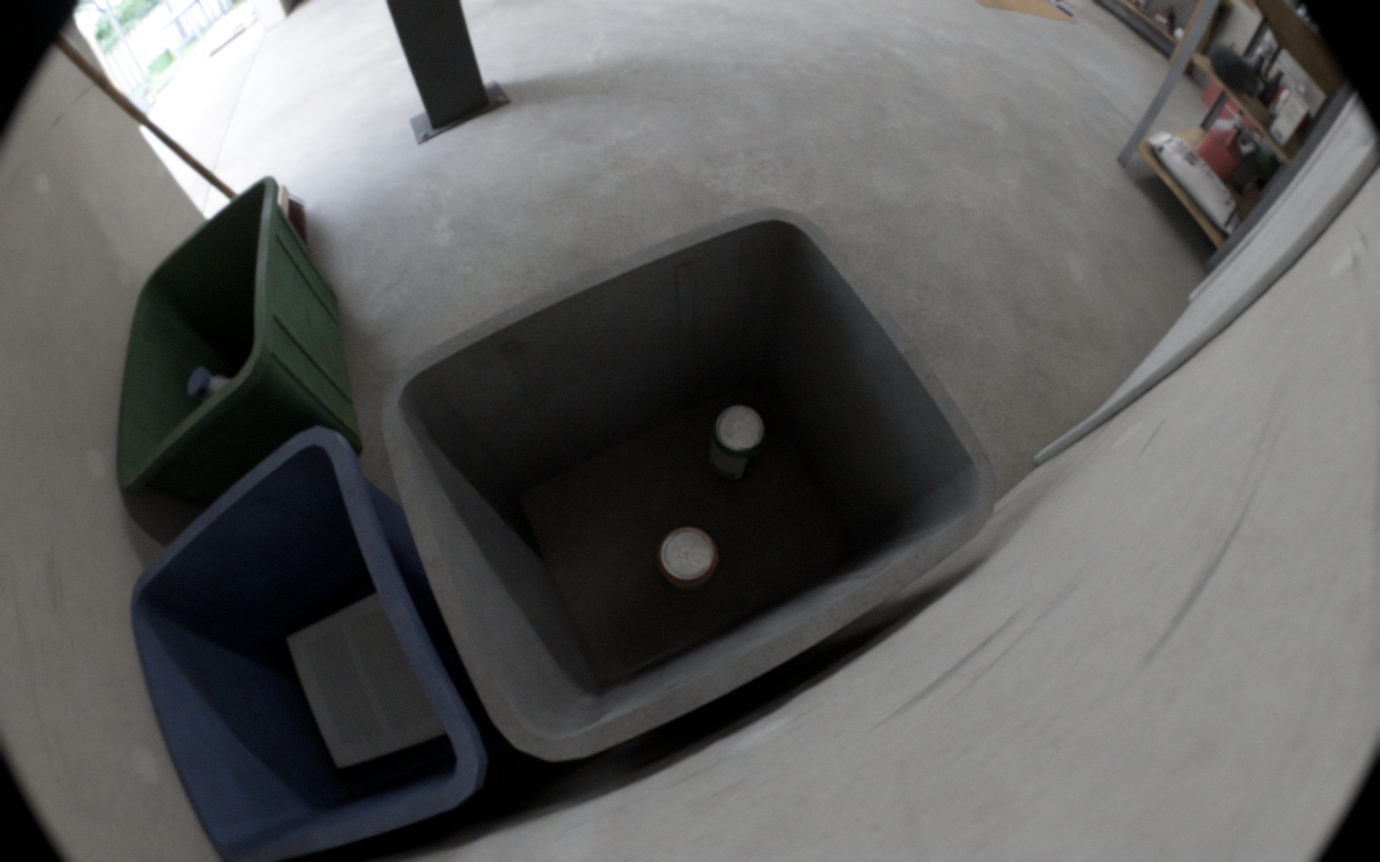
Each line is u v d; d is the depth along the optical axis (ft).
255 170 3.493
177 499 1.827
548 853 0.764
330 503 1.646
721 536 2.336
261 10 5.125
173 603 1.348
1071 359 2.677
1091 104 3.958
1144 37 6.368
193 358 2.155
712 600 2.242
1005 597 0.856
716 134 3.246
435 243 2.937
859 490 2.043
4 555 0.466
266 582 1.713
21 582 0.530
